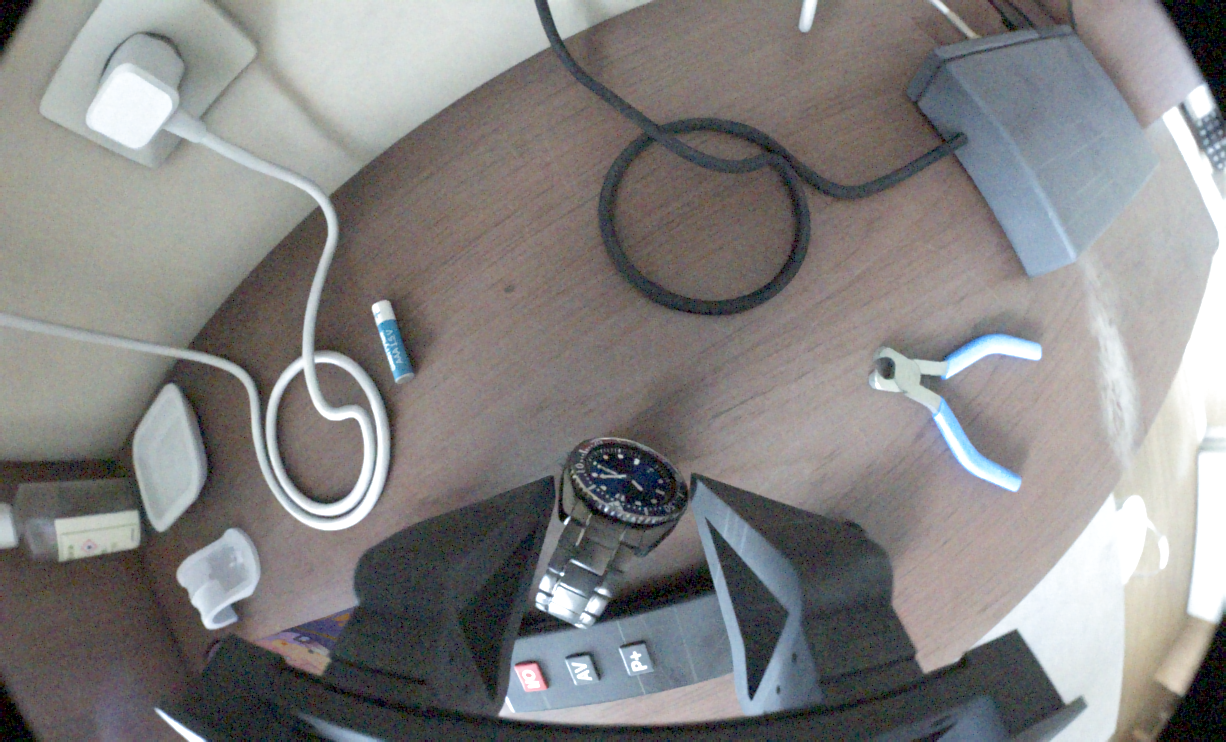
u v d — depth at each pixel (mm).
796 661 59
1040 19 160
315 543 210
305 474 214
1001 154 136
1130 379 138
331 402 214
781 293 184
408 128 222
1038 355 150
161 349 188
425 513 200
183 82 100
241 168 168
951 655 150
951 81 140
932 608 156
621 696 158
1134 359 138
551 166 207
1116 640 145
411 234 216
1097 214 114
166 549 237
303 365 215
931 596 157
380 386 210
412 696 50
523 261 204
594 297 197
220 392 233
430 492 201
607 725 50
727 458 181
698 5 205
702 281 190
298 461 216
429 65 188
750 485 179
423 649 58
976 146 150
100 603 174
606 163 202
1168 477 584
